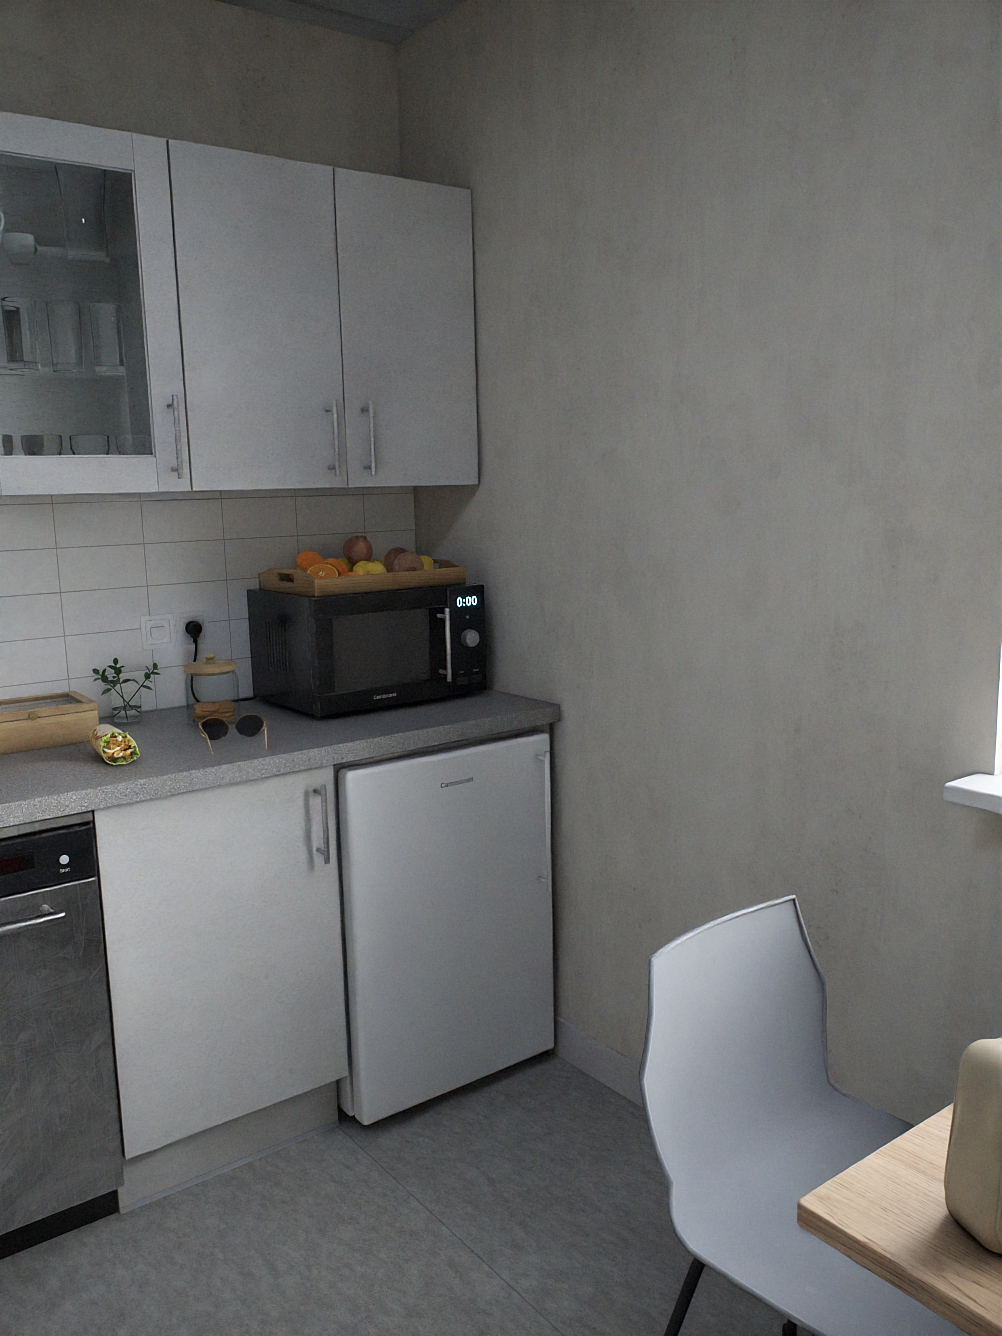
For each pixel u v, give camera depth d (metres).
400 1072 2.456
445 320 2.639
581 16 2.289
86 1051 2.049
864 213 1.822
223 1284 2.007
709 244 2.091
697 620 2.233
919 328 1.768
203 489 2.333
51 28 2.350
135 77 2.464
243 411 2.365
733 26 1.986
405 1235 2.127
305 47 2.691
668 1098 1.486
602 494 2.414
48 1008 1.997
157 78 2.492
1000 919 1.779
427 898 2.442
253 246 2.333
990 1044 0.986
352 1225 2.159
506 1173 2.310
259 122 2.645
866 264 1.830
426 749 2.469
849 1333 1.242
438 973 2.486
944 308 1.730
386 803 2.346
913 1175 1.094
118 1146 2.109
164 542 2.624
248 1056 2.267
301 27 2.679
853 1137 1.629
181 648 2.681
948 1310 0.934
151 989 2.123
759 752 2.143
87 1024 2.044
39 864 1.952
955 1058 1.876
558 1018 2.765
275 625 2.592
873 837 1.956
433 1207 2.207
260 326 2.364
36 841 1.944
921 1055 1.930
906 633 1.853
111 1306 1.960
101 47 2.414
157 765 2.121
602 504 2.418
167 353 2.253
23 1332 1.904
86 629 2.540
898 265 1.784
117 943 2.071
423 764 2.391
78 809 1.957
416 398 2.617
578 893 2.652
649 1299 1.945
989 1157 0.962
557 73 2.368
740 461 2.094
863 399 1.865
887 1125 1.642
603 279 2.331
